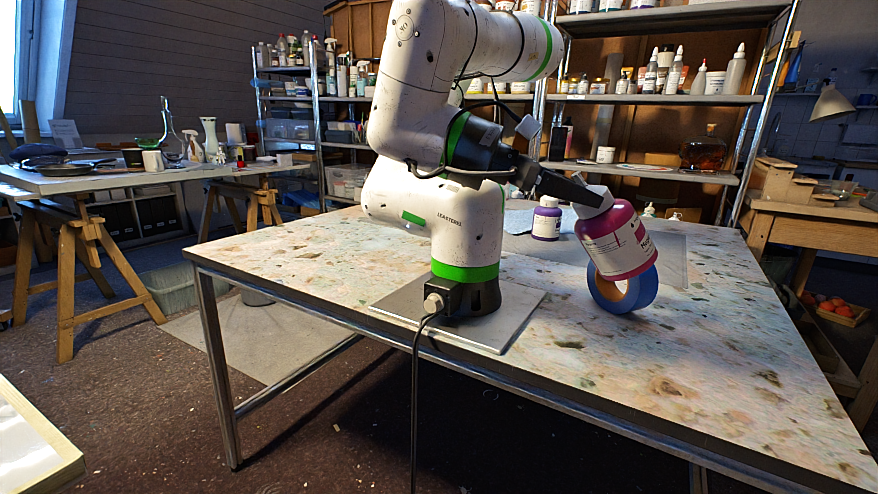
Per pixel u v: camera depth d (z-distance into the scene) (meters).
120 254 1.946
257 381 1.717
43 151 1.880
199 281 1.051
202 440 1.401
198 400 1.592
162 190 3.484
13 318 2.048
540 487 1.269
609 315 0.761
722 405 0.526
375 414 1.553
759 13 1.450
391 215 0.756
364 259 1.007
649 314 0.771
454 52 0.498
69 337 1.802
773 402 0.535
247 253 1.019
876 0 3.216
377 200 0.760
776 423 0.497
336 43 3.023
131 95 3.183
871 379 1.469
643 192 2.032
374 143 0.566
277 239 1.139
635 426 0.531
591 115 2.285
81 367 1.765
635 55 2.101
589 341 0.668
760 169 1.730
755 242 1.534
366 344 2.024
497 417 1.561
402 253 1.062
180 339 2.002
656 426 0.506
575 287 0.884
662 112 2.109
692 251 1.171
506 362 0.601
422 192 0.702
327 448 1.387
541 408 1.619
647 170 1.654
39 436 0.505
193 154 2.443
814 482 0.432
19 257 1.997
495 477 1.299
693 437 0.486
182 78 3.348
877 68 3.172
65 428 1.431
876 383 1.465
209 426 1.464
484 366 0.623
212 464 1.308
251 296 2.327
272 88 2.989
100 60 2.808
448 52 0.491
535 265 1.010
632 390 0.549
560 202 2.051
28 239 2.007
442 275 0.719
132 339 1.992
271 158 2.721
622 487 1.280
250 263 0.953
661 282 0.928
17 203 2.014
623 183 2.297
